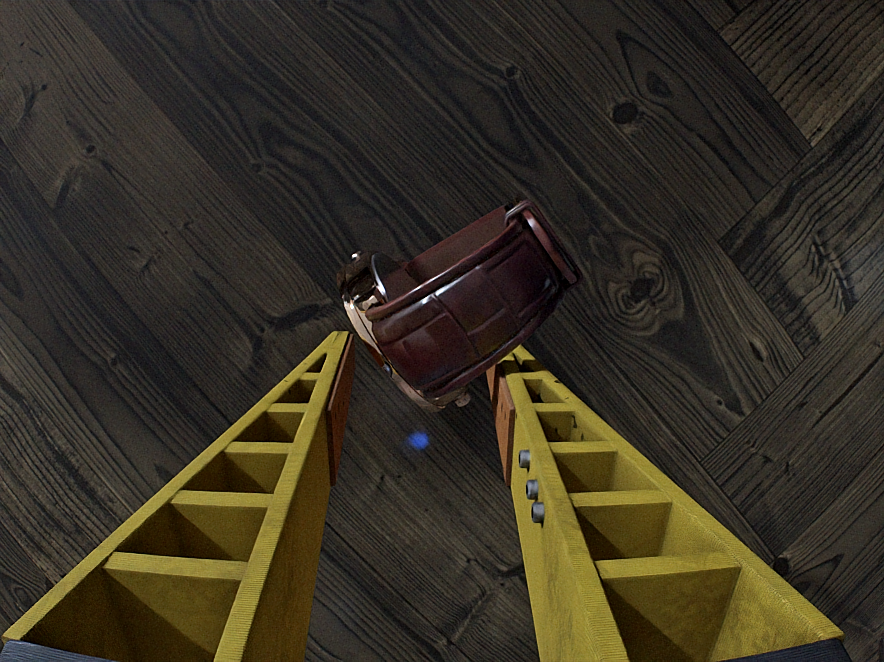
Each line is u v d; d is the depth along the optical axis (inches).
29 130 11.90
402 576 12.62
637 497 3.57
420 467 12.44
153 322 12.22
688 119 11.90
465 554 12.58
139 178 12.00
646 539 3.60
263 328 12.23
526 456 4.16
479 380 12.31
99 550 2.95
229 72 11.83
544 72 11.84
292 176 12.00
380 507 12.51
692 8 11.71
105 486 12.50
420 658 12.78
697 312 12.20
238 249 12.11
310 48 11.80
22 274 12.14
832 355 12.27
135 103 11.87
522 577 12.62
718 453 12.42
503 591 12.65
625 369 12.29
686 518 3.38
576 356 12.27
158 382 12.32
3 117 11.86
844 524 12.57
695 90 11.85
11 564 12.67
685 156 11.96
